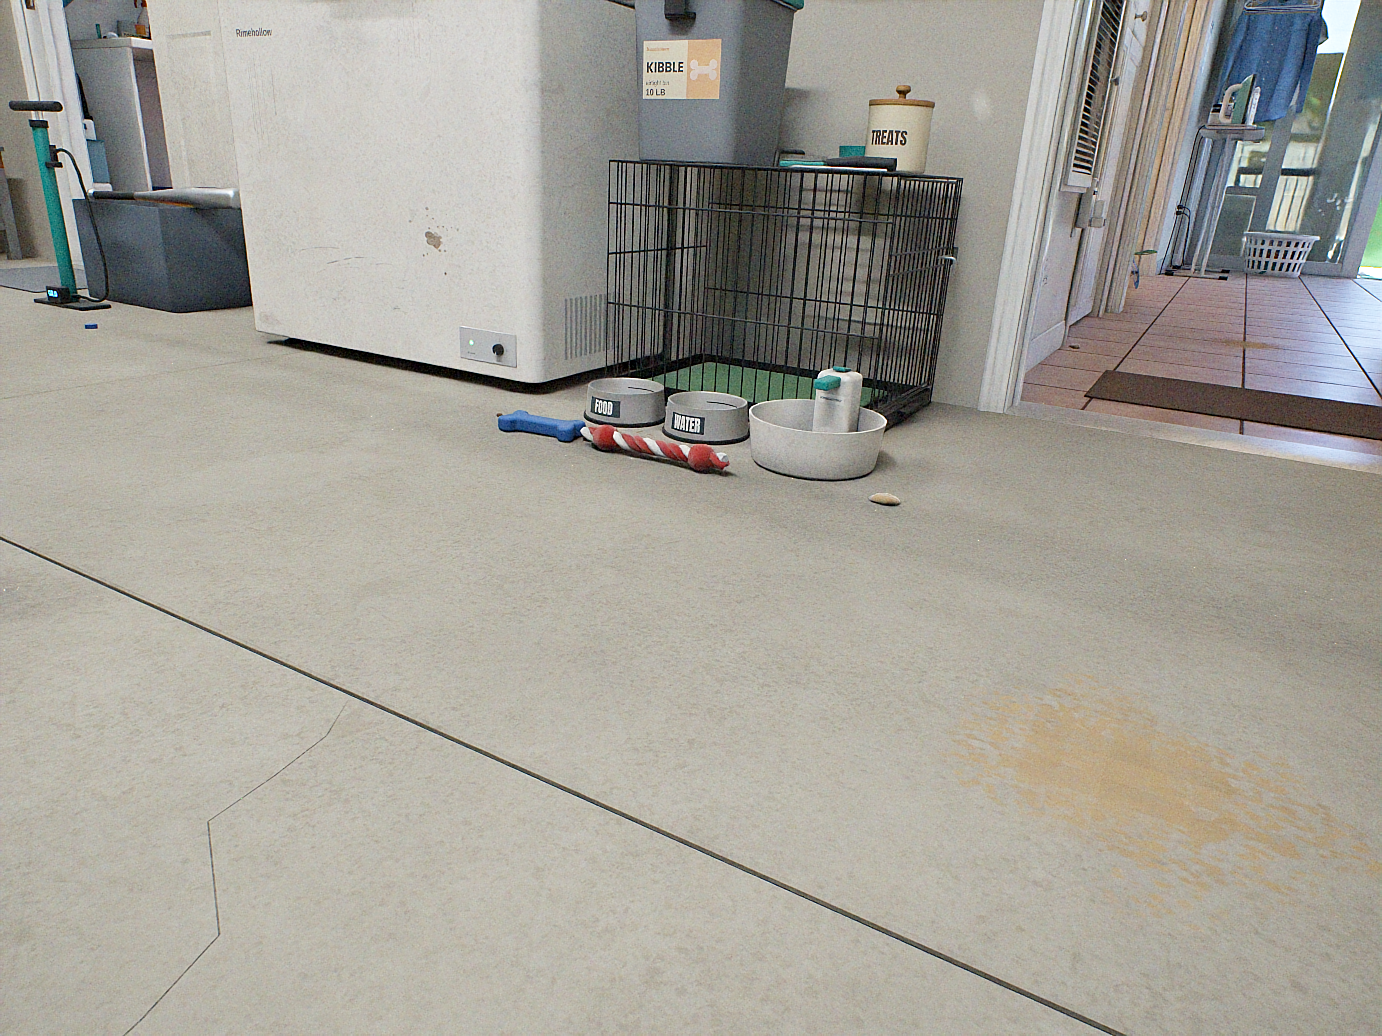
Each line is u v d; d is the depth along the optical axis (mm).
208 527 1184
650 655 925
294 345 2347
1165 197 5692
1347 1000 563
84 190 2575
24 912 578
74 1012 513
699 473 1499
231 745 751
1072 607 1081
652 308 1866
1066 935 601
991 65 1838
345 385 1961
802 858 658
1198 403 2186
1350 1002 562
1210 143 6584
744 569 1140
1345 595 1153
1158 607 1092
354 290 2113
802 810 708
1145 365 2678
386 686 846
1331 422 2061
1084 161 2457
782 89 1852
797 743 792
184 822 662
